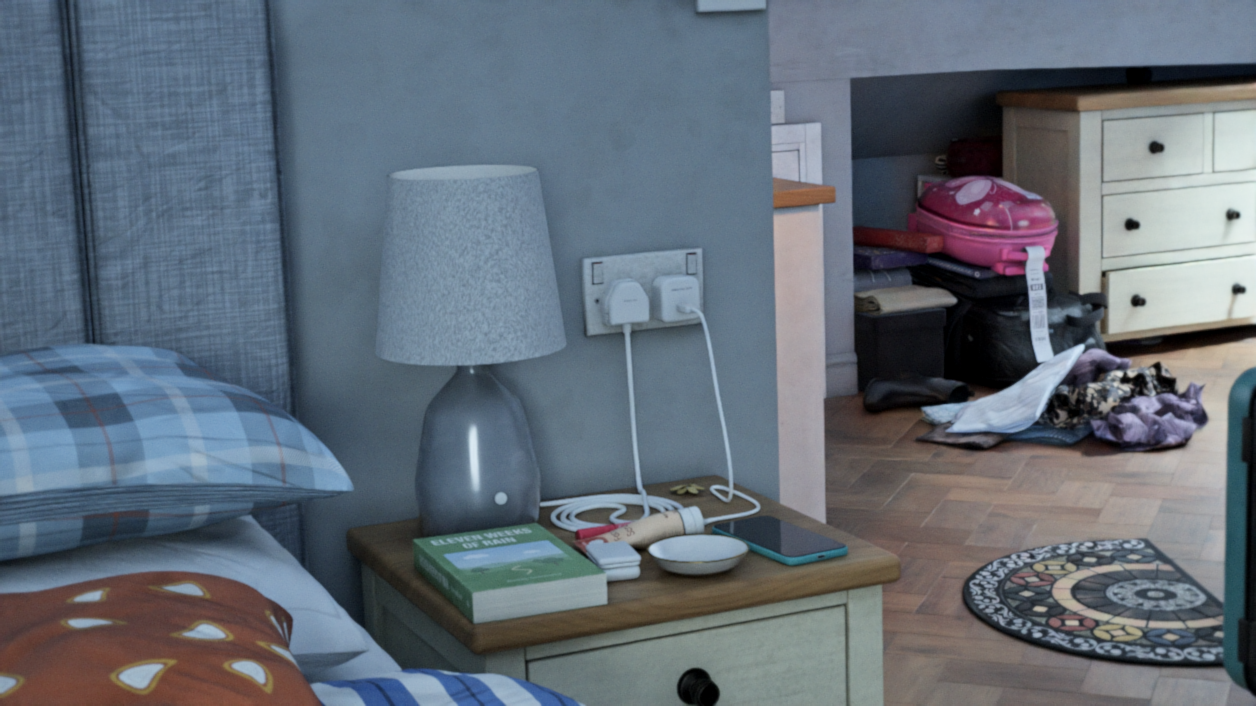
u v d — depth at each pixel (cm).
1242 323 614.8
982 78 614.5
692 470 236.4
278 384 206.1
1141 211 592.7
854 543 205.5
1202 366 581.5
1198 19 591.6
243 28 200.1
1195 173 599.1
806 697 200.3
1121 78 640.1
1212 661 335.7
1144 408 490.1
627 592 191.9
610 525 209.2
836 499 450.2
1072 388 496.5
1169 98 588.0
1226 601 312.7
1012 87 625.0
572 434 229.4
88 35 194.3
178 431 154.5
